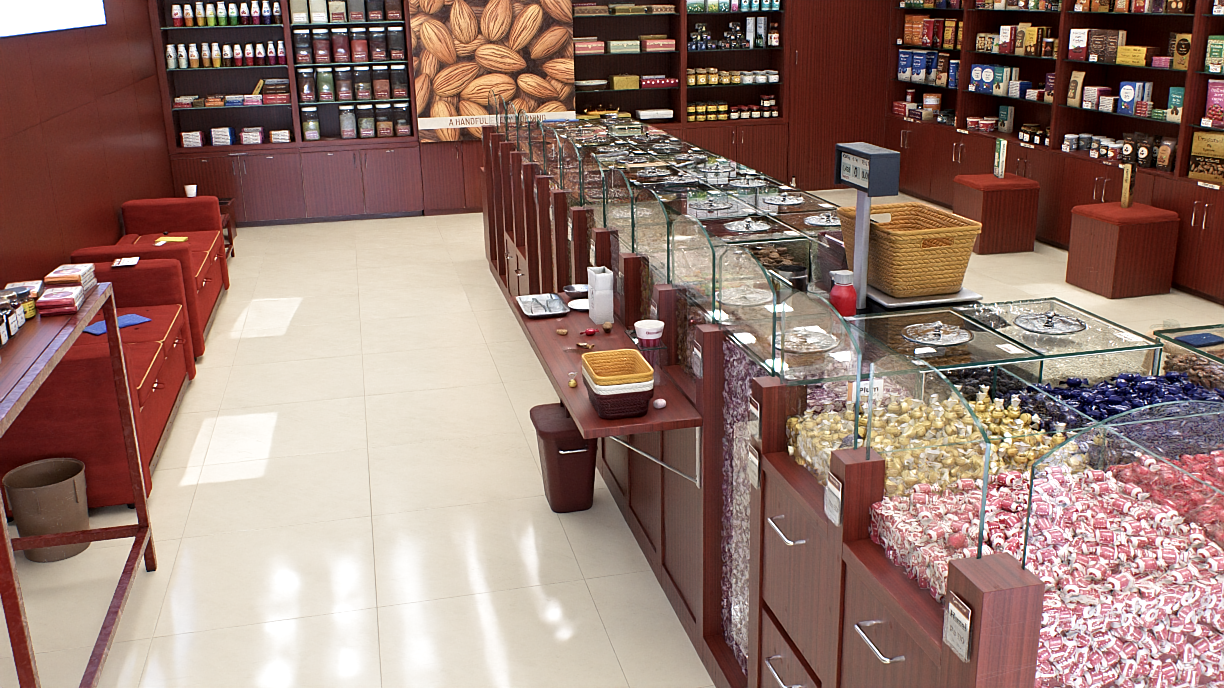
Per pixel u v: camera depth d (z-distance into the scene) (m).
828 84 9.432
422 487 4.071
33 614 3.287
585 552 3.574
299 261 7.573
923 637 1.707
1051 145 7.366
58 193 5.230
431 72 8.644
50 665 3.033
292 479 4.164
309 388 5.123
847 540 1.980
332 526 3.788
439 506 3.918
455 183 8.962
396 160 8.806
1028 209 7.277
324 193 8.754
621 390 2.725
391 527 3.772
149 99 7.821
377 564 3.529
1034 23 8.025
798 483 2.214
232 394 5.069
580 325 3.539
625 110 9.455
